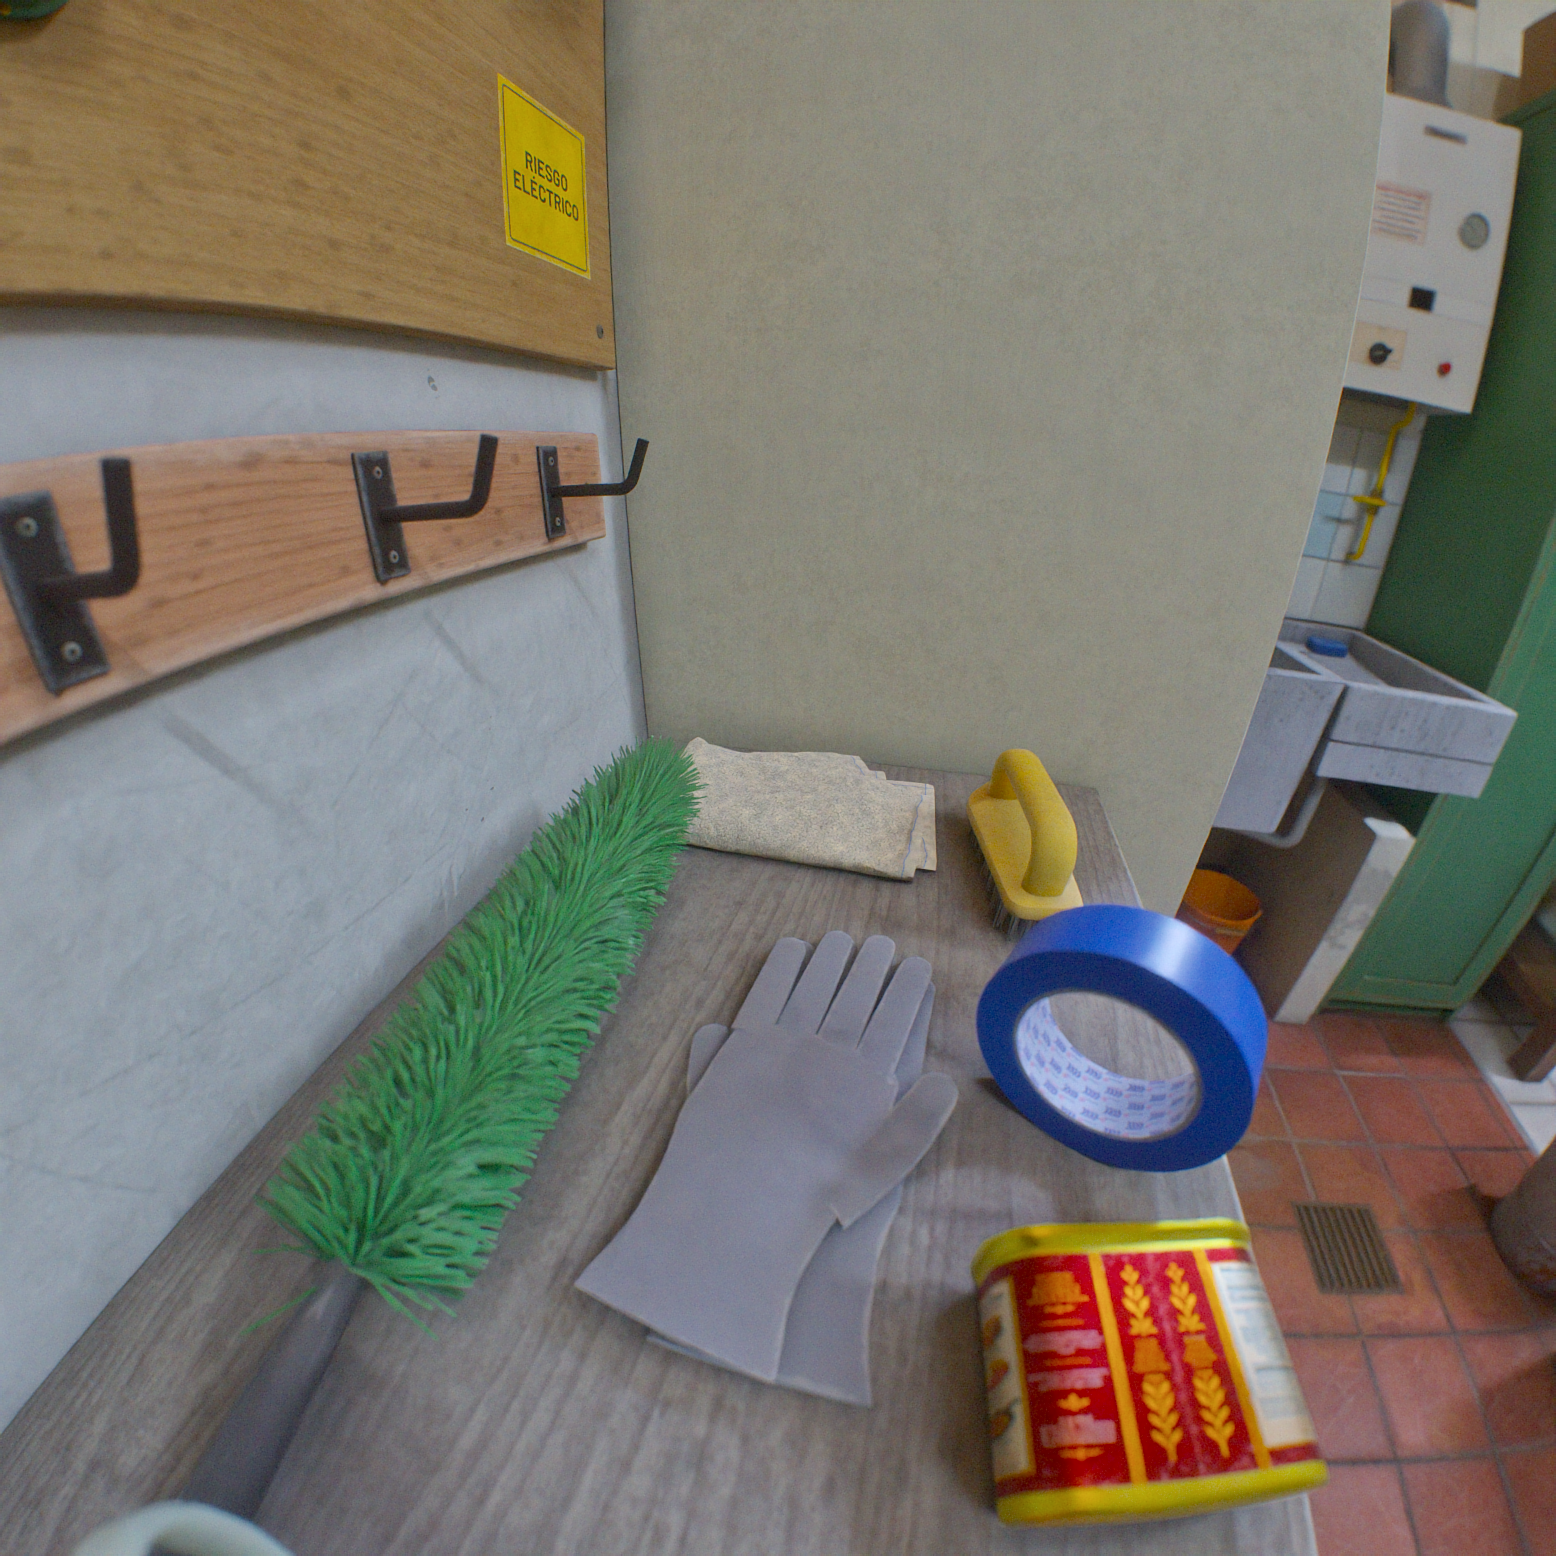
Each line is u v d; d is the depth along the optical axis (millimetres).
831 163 378
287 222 187
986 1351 174
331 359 243
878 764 608
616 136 392
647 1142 266
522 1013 247
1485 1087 1104
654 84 367
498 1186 221
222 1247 198
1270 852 1488
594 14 314
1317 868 1273
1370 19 237
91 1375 142
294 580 234
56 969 165
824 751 622
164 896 207
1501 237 723
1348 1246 871
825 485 499
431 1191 189
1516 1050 1130
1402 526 1168
